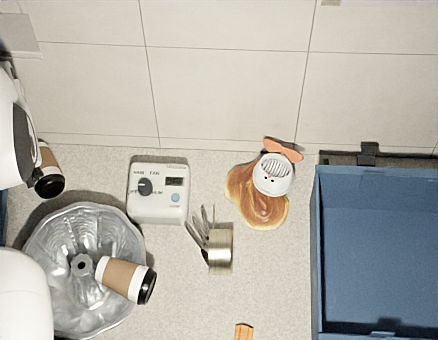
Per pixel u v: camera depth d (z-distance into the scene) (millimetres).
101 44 1373
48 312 995
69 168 1654
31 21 1331
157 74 1441
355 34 1312
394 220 1585
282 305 1517
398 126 1551
